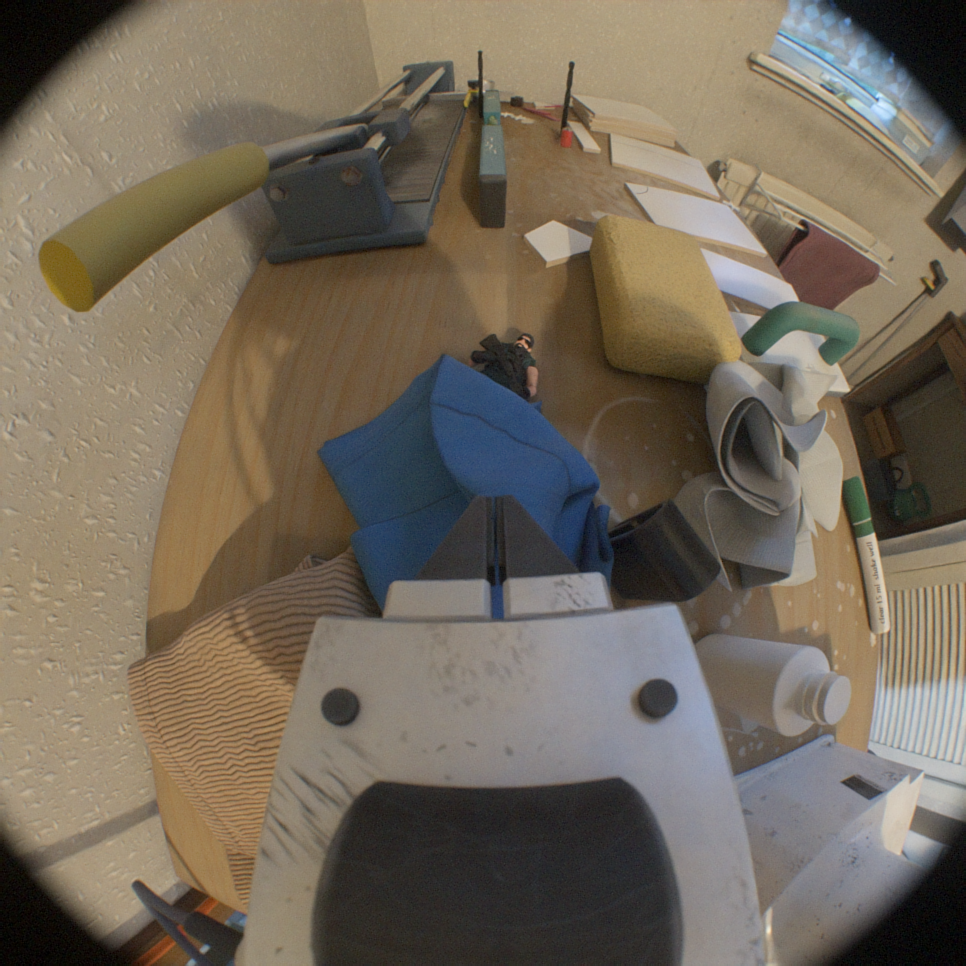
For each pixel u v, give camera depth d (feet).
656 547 0.336
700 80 0.923
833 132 0.785
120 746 0.360
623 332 0.540
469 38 0.937
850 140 0.753
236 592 0.532
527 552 0.274
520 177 0.909
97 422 0.418
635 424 0.613
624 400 0.642
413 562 0.431
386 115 0.617
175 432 0.647
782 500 0.431
